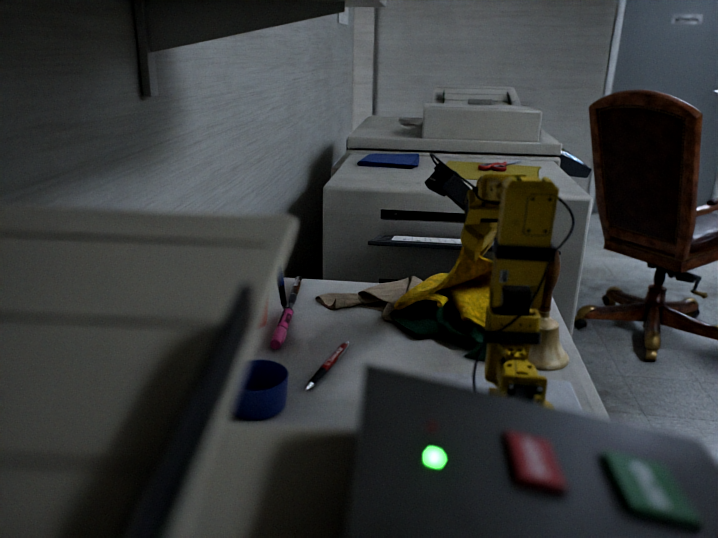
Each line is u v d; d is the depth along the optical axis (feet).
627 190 9.191
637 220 9.286
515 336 2.217
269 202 5.081
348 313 3.258
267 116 4.866
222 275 0.852
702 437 7.475
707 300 11.600
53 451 0.566
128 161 2.671
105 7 2.425
